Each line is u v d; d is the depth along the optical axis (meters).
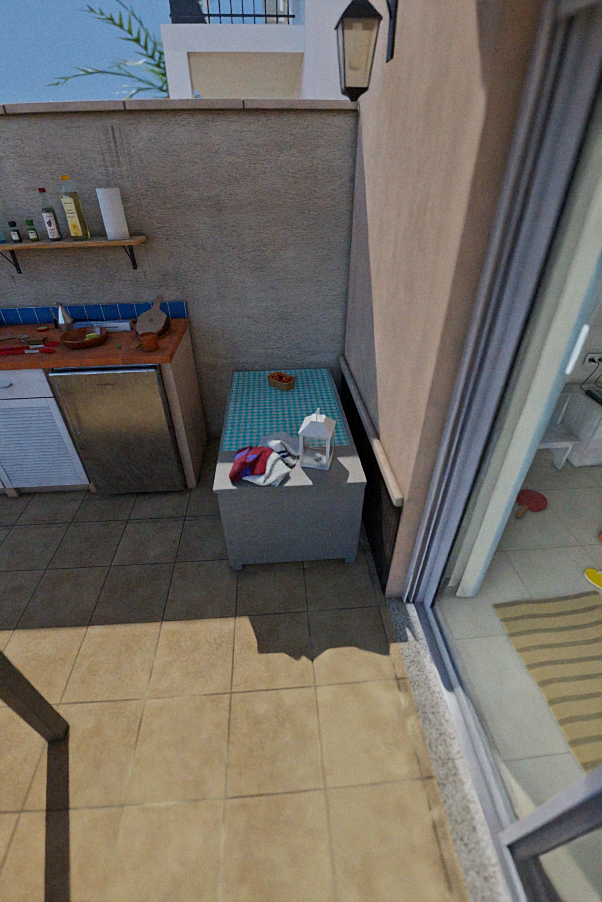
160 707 1.466
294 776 1.294
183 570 1.979
